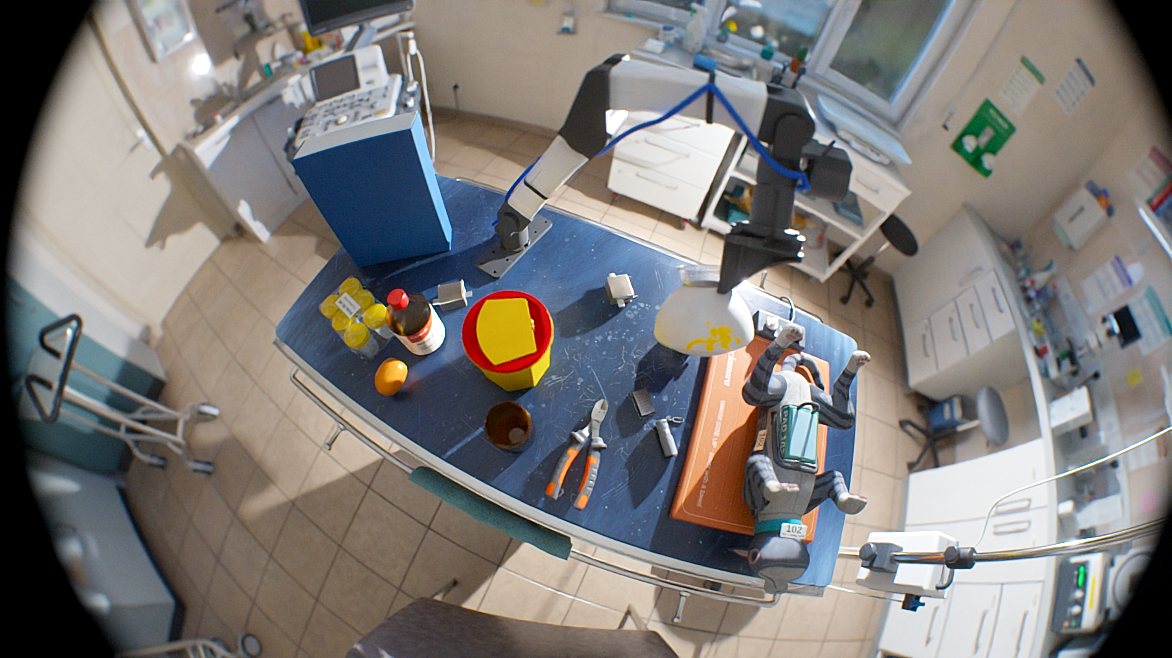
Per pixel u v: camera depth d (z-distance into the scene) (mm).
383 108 974
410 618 486
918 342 1467
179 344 1020
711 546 454
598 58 1623
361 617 719
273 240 1496
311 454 1001
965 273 1193
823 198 357
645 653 526
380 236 583
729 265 413
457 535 981
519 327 475
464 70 1925
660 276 721
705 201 2069
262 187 1315
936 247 1478
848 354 685
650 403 562
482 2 1447
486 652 439
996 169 969
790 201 365
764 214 378
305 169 392
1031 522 408
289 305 1310
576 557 460
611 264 720
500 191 863
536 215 754
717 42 1301
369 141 407
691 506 474
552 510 462
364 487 995
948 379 1236
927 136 1130
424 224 598
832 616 886
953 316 1230
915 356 1458
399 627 430
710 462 515
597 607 911
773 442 460
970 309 1087
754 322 669
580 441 504
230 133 933
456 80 2015
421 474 485
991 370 1020
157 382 819
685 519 465
